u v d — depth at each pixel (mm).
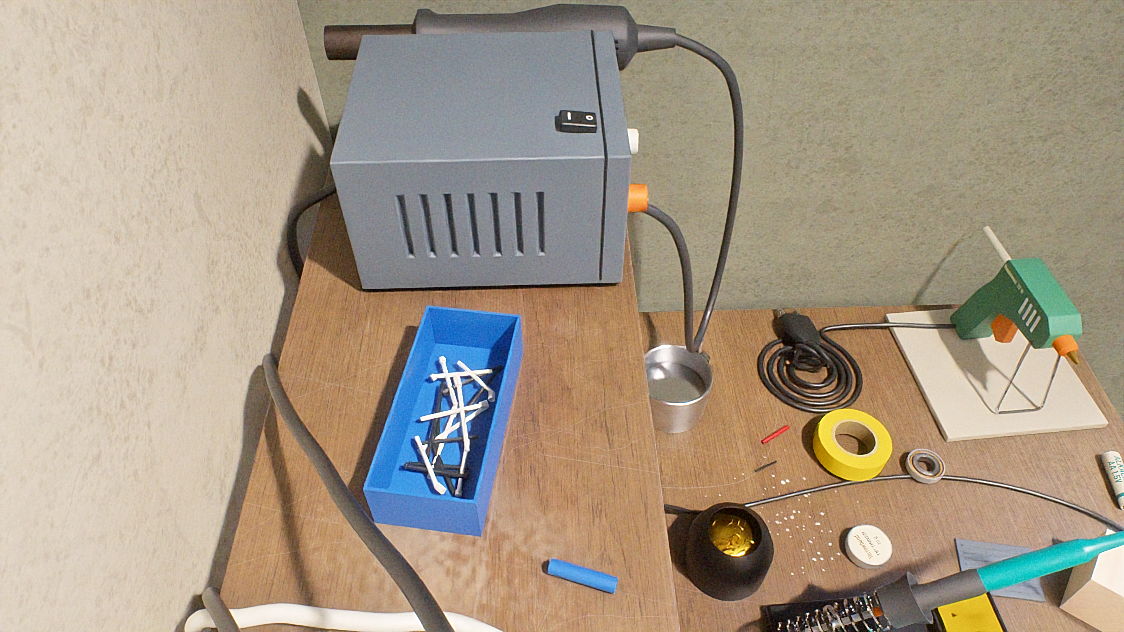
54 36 296
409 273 458
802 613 607
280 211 548
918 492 688
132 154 351
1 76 267
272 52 540
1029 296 683
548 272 461
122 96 344
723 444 721
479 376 421
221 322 443
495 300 468
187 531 395
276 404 380
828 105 680
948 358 778
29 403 277
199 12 425
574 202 424
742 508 623
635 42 520
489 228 435
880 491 689
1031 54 651
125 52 347
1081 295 867
